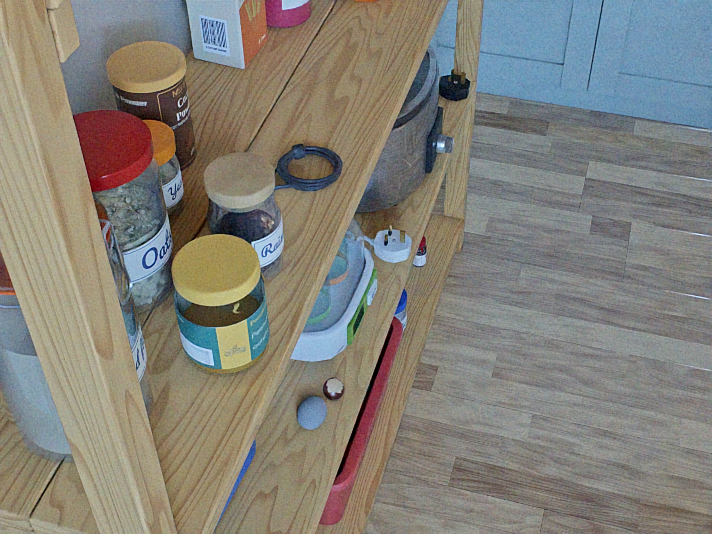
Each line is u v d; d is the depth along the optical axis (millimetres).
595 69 2440
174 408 892
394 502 1745
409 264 1536
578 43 2405
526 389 1920
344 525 1601
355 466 1505
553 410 1884
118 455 632
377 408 1597
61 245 506
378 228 1593
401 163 1554
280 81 1252
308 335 1350
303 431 1314
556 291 2103
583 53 2420
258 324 891
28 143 462
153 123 1035
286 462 1280
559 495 1753
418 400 1903
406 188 1600
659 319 2045
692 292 2098
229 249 879
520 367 1958
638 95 2455
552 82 2498
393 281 1509
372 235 1581
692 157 2417
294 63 1280
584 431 1849
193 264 866
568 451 1818
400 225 1597
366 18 1356
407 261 1539
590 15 2348
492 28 2452
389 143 1511
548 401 1899
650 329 2026
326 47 1306
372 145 1158
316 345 1356
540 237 2221
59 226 497
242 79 1255
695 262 2161
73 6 1061
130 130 894
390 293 1491
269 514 1227
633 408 1885
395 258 1528
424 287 1975
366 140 1165
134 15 1197
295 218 1070
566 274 2139
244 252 877
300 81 1251
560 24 2394
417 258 1994
